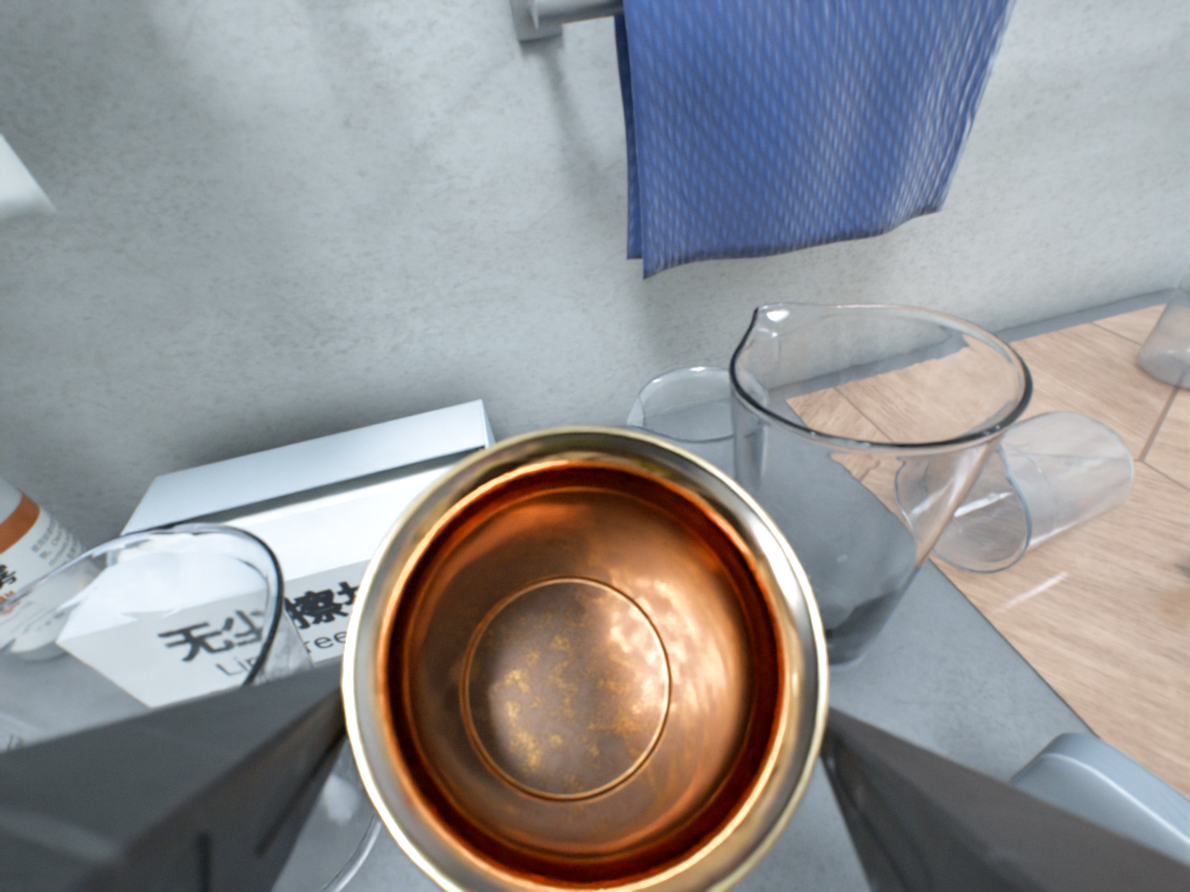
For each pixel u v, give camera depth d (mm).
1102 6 334
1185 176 430
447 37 267
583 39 281
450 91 281
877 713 251
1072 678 252
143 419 347
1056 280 465
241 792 54
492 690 149
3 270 281
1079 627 270
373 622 84
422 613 96
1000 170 387
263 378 350
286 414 369
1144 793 146
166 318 314
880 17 236
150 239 289
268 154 278
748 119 246
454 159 300
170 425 354
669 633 148
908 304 442
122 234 284
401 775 76
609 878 74
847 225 295
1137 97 378
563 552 142
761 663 95
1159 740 229
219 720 63
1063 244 443
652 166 250
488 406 404
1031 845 56
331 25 254
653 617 156
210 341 328
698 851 76
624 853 79
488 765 134
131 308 307
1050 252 444
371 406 381
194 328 321
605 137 312
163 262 297
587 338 389
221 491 327
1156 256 476
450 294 346
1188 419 370
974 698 251
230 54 252
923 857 63
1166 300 488
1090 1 330
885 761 74
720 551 104
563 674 152
